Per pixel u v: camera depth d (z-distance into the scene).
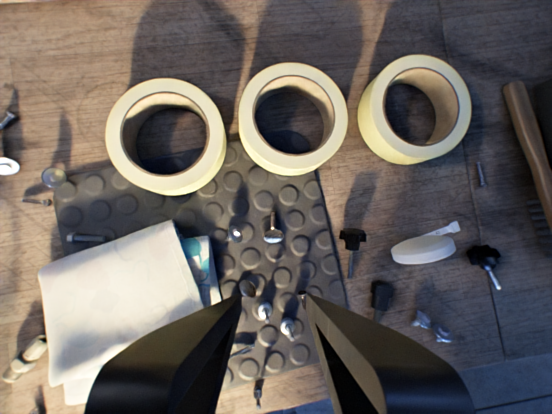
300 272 0.264
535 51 0.300
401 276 0.276
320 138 0.275
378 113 0.251
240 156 0.265
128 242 0.236
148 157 0.260
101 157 0.256
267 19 0.277
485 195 0.288
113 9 0.264
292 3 0.280
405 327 0.274
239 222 0.262
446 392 0.059
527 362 1.238
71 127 0.255
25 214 0.248
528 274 0.288
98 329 0.229
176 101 0.250
